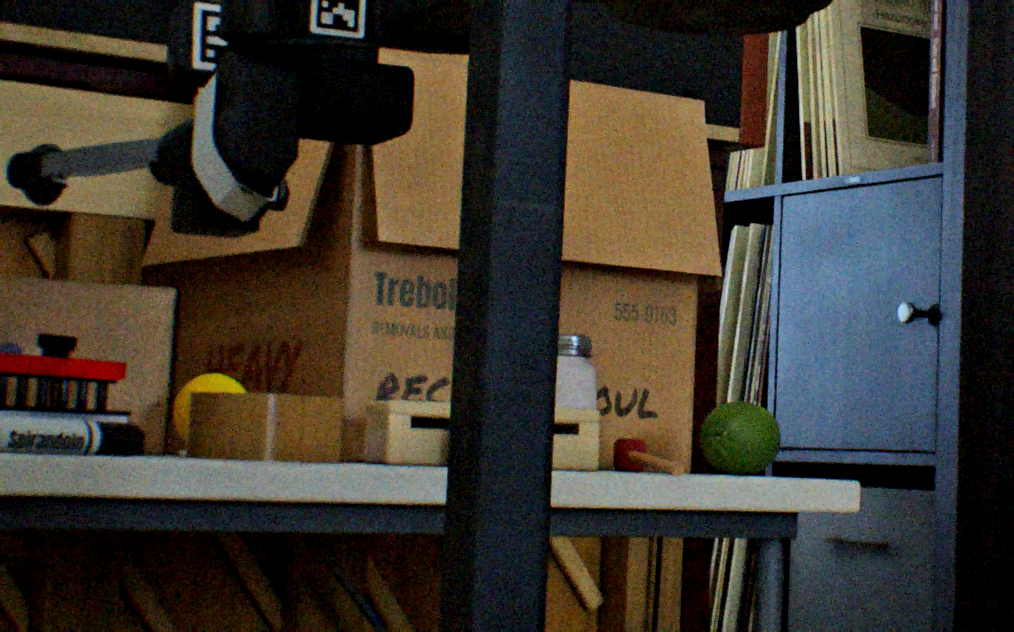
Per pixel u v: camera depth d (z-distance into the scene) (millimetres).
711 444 1768
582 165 1878
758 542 1759
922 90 3082
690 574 2411
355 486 1513
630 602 2365
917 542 2769
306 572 2151
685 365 1949
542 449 953
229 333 1923
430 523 1578
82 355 1711
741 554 3037
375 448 1652
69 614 2012
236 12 1199
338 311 1764
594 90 1911
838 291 2915
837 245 2927
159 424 1740
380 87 1191
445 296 1807
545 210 964
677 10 1099
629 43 2396
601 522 1661
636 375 1916
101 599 2031
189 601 2137
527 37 967
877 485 3098
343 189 1780
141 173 2085
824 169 2985
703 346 2445
